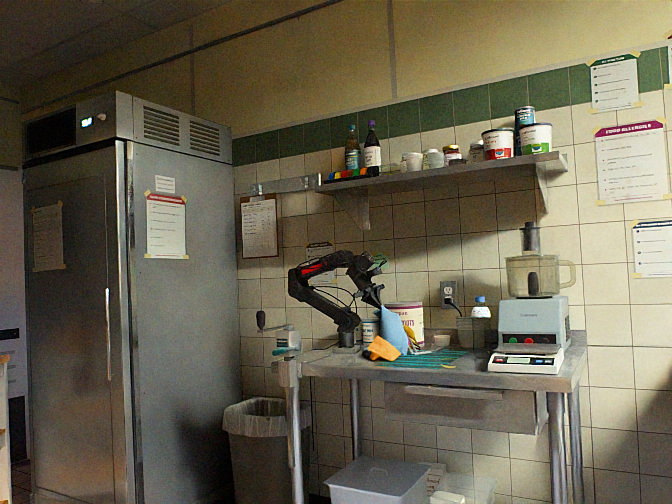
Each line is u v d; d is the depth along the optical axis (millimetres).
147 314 2160
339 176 2166
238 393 2622
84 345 2164
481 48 2093
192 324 2378
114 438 2062
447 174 1872
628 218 1824
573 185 1916
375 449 2308
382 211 2306
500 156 1829
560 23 1943
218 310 2533
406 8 2259
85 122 2178
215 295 2522
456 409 1538
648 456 1781
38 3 2664
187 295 2363
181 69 2948
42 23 2873
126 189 2116
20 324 3542
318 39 2486
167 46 3009
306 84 2517
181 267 2341
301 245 2520
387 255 2288
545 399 1567
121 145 2100
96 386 2122
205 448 2399
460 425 1531
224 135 2648
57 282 2266
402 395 1625
